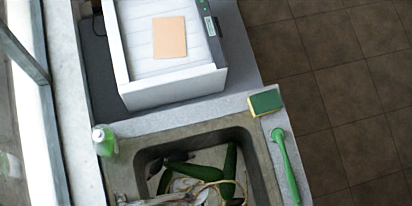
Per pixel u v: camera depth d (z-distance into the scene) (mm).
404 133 2312
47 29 1407
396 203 2203
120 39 1426
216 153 1528
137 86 1378
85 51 1664
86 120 1322
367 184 2233
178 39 1456
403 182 2235
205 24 1439
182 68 1432
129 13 1487
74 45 1391
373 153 2280
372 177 2243
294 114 2338
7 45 1039
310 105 2352
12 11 1447
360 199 2210
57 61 1375
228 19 1706
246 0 2527
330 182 2236
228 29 1694
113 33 1431
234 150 1495
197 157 1524
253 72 1645
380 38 2472
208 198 1485
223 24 1699
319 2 2531
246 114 1388
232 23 1701
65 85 1353
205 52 1448
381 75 2406
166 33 1462
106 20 1444
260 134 1370
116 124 1379
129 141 1360
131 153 1352
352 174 2248
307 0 2534
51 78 1359
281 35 2466
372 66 2421
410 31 2490
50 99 1317
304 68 2412
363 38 2470
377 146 2291
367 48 2452
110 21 1443
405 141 2299
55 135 1285
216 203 1480
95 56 1658
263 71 2404
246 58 1660
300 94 2369
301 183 1332
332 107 2350
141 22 1478
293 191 1308
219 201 1463
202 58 1442
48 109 1308
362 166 2260
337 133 2310
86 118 1324
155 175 1505
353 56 2437
